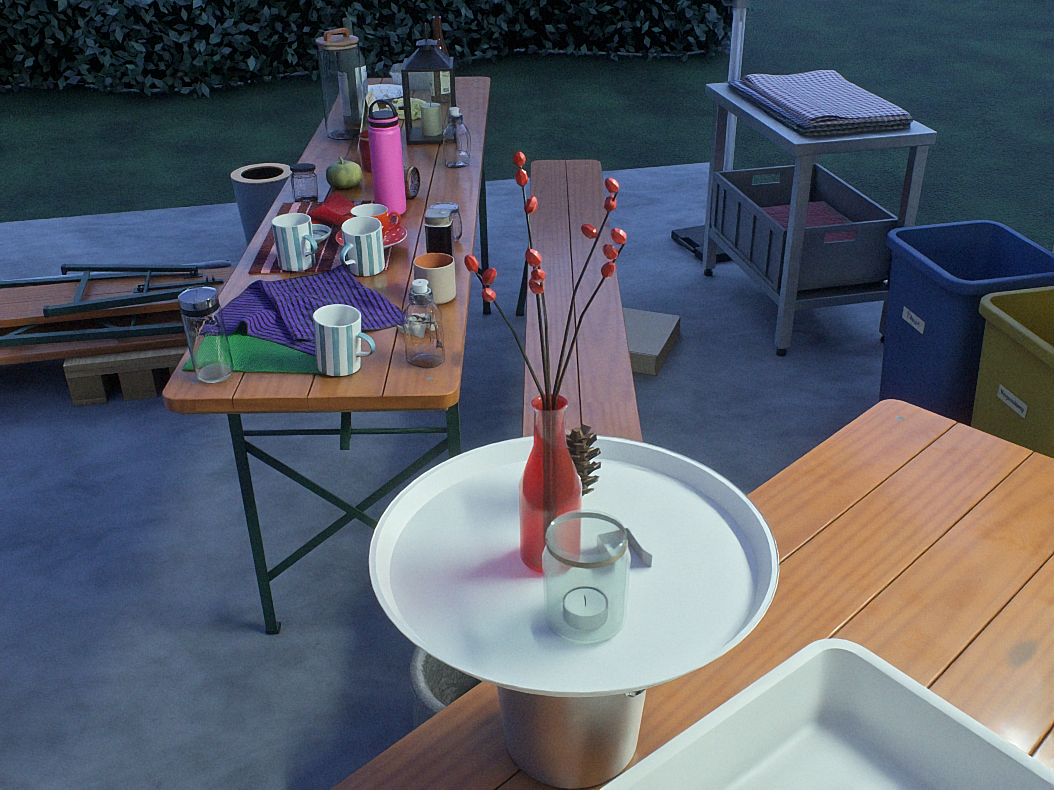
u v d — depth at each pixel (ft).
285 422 10.367
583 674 2.844
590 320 8.733
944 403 9.343
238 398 5.749
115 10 19.862
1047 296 8.521
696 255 13.740
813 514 4.756
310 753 6.813
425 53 9.454
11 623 7.922
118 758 6.802
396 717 7.065
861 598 4.265
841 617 4.170
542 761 3.421
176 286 11.321
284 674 7.423
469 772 3.544
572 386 7.784
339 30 9.564
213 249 14.285
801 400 10.582
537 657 2.902
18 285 11.692
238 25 20.672
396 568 3.241
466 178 8.879
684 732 3.364
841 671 3.686
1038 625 4.114
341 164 8.637
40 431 10.291
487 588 3.154
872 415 5.485
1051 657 3.964
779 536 4.622
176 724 7.042
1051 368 7.690
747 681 3.882
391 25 22.406
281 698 7.228
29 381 11.167
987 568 4.414
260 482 9.479
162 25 20.309
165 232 14.860
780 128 10.578
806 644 4.043
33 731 7.008
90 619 7.947
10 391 10.987
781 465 9.586
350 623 7.865
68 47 21.626
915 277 9.318
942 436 5.301
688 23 23.098
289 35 21.967
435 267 6.844
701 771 3.373
